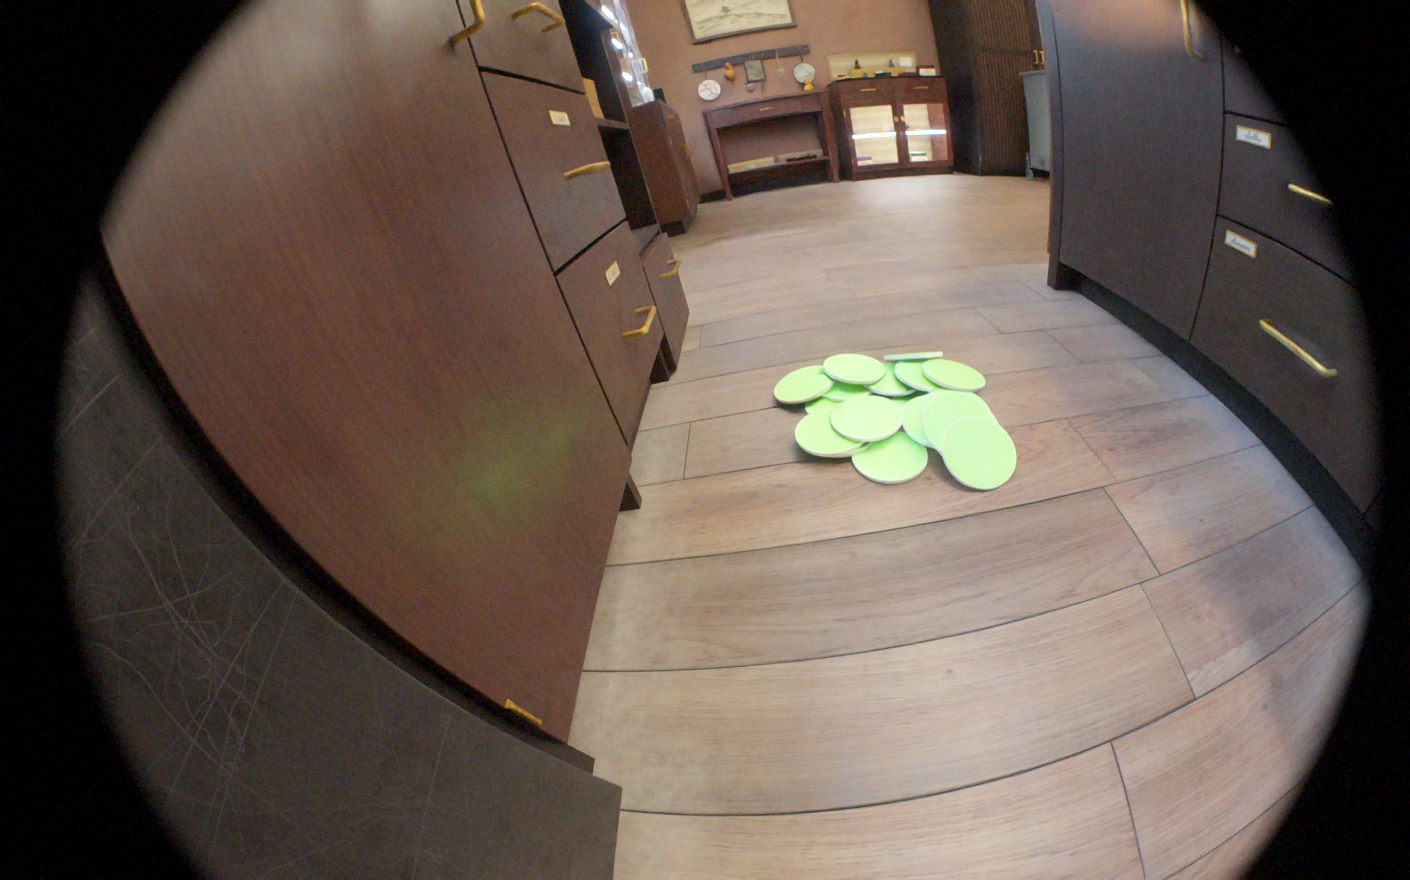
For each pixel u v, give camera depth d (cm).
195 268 8.2
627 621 49.2
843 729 34.6
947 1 182.5
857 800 29.3
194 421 9.0
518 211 35.0
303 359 14.5
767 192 320.4
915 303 96.2
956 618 39.6
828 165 314.1
